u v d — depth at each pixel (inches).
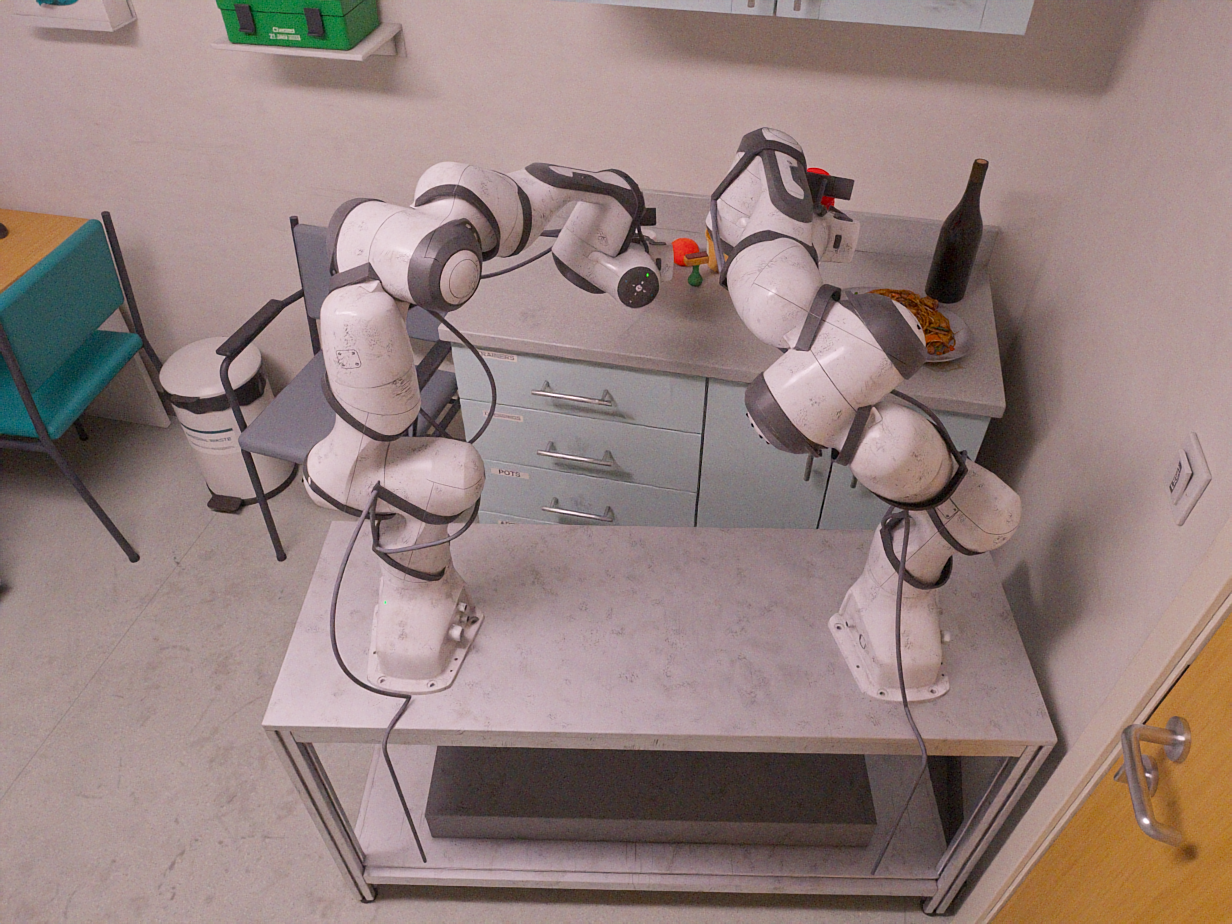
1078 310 64.88
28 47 85.12
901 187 75.34
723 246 51.86
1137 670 44.72
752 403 40.82
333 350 42.95
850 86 70.78
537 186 48.40
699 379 69.58
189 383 94.47
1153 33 57.97
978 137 71.18
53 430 87.97
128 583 97.14
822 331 39.68
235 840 76.66
